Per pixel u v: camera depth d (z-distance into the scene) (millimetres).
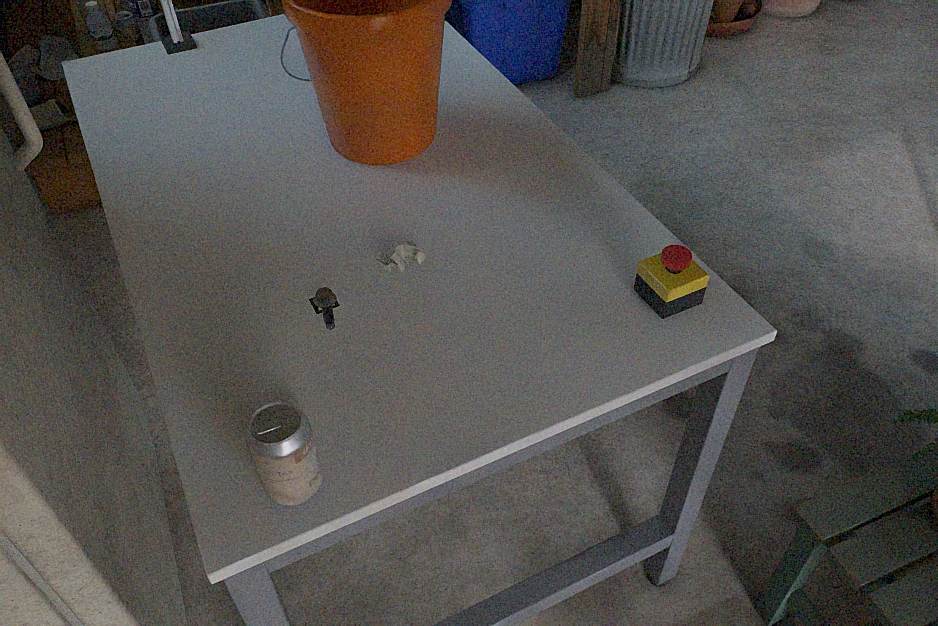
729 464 1770
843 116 2737
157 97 1508
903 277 2175
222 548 851
